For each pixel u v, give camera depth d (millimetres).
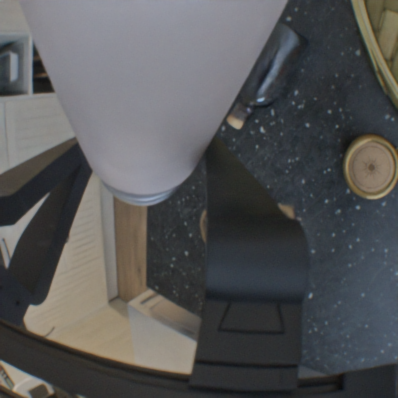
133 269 1997
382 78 143
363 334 194
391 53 129
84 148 83
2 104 1205
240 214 63
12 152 1301
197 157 87
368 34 130
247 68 52
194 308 357
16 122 1283
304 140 223
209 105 55
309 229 233
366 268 194
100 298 1995
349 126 192
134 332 456
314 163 220
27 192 87
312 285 236
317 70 201
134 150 67
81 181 117
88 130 66
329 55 190
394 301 172
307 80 209
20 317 83
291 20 204
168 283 383
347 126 193
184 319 404
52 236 102
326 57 192
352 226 202
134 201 117
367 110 178
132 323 453
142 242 1857
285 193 245
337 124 199
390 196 174
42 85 1910
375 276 187
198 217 324
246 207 65
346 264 208
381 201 180
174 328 383
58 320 1720
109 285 2145
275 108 236
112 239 2065
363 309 196
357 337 199
